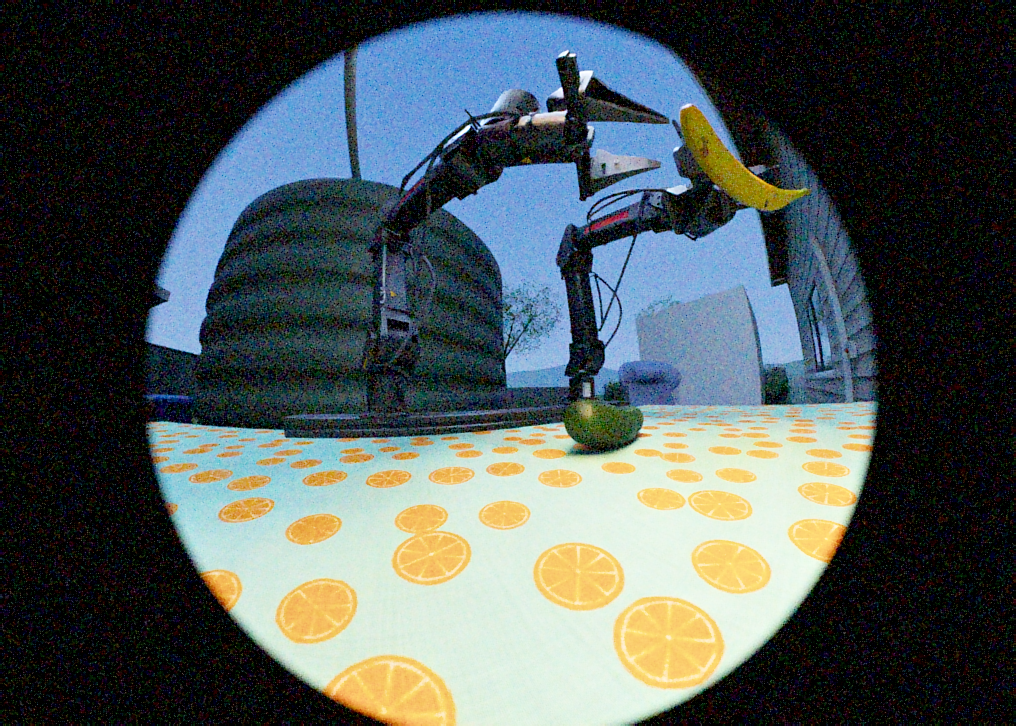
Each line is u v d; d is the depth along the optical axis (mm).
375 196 896
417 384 1100
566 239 449
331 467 136
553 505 101
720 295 1296
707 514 67
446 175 227
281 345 677
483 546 70
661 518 74
